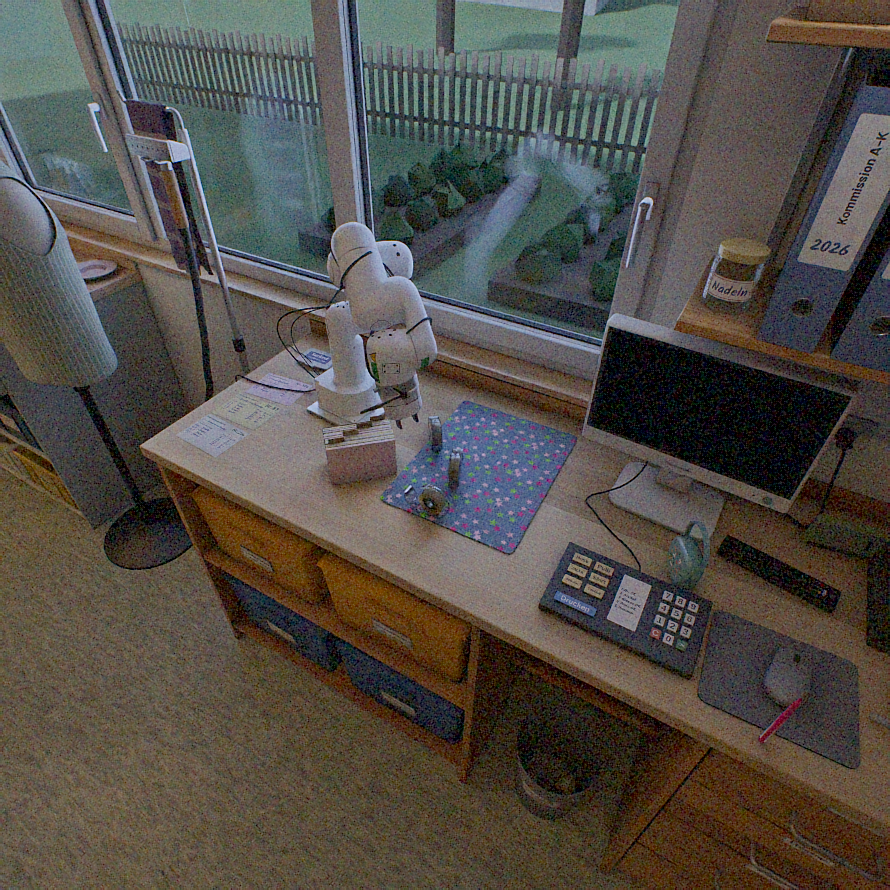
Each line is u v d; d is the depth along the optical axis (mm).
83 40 1623
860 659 955
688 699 901
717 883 1119
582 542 1140
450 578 1072
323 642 1615
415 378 1016
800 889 955
